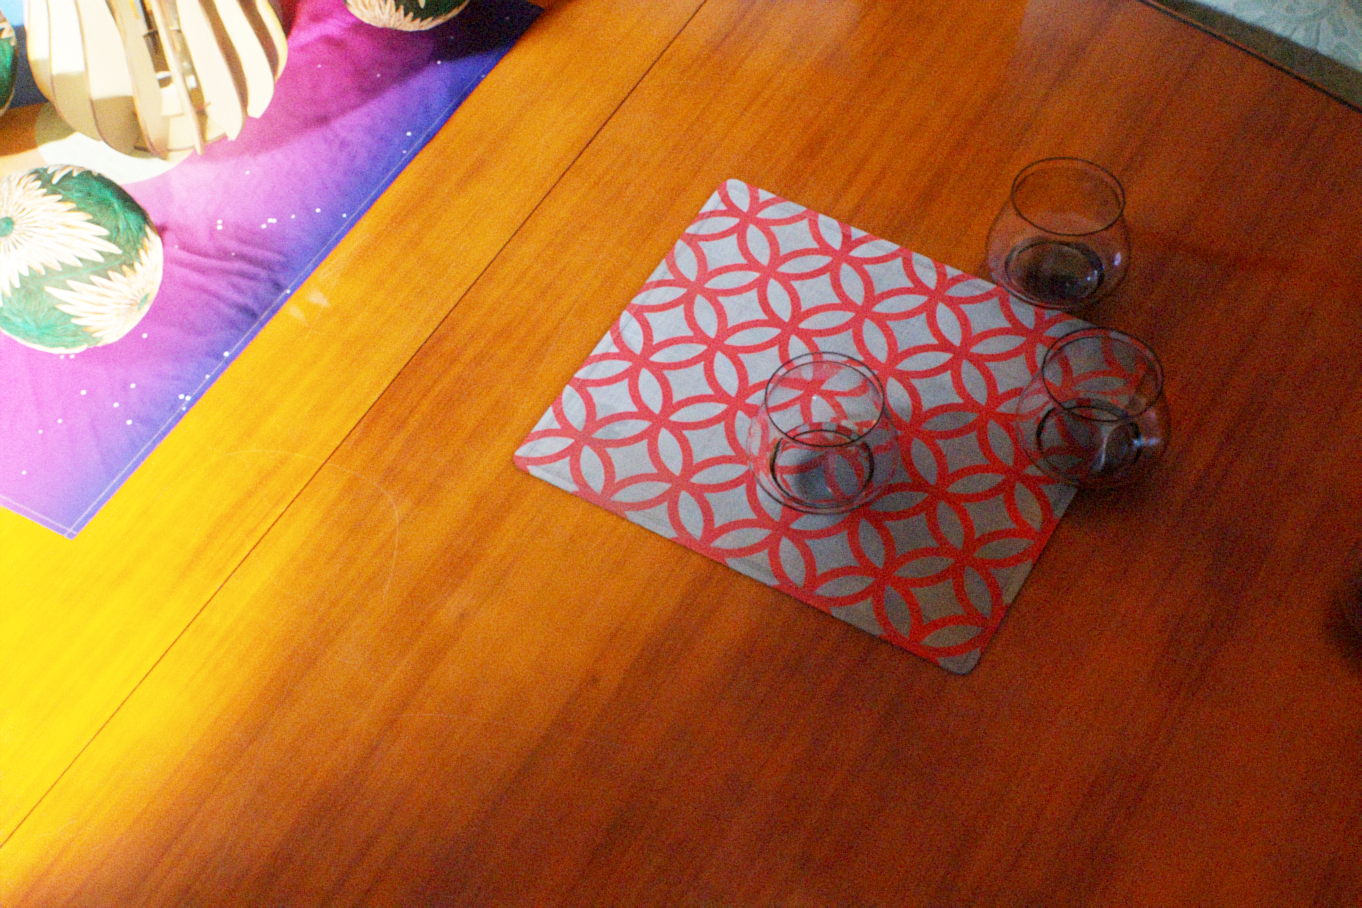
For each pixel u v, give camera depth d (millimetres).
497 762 1363
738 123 1674
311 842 1334
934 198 1627
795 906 1305
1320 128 1660
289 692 1394
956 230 1609
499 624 1420
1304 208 1615
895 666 1398
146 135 1608
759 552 1446
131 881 1323
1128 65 1702
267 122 1679
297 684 1397
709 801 1345
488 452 1499
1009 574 1433
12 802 1354
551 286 1584
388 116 1681
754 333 1553
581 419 1511
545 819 1340
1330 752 1360
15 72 1642
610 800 1347
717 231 1608
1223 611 1418
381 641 1414
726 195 1628
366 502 1477
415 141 1666
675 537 1454
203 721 1383
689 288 1577
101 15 1574
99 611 1431
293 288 1584
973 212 1618
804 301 1569
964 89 1691
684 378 1530
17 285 1469
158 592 1439
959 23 1732
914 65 1706
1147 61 1704
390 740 1373
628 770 1358
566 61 1715
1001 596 1424
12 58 1633
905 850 1325
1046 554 1445
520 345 1553
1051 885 1311
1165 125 1665
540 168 1650
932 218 1616
